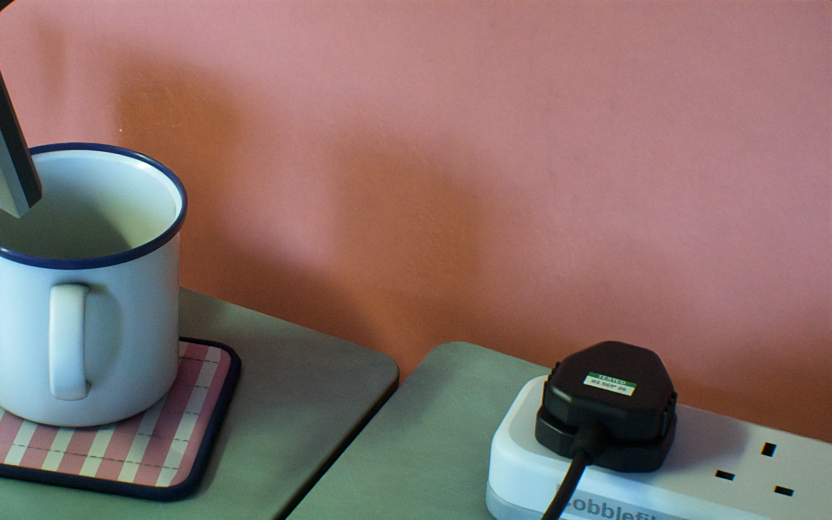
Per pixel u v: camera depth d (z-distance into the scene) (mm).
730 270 976
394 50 1007
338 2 1010
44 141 1127
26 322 915
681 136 959
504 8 971
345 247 1068
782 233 956
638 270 998
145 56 1074
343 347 1000
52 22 1091
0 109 525
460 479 927
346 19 1012
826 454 888
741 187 956
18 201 542
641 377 882
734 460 884
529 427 898
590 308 1019
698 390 1011
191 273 1120
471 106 1001
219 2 1040
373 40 1010
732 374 999
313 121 1045
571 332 1029
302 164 1059
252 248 1095
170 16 1056
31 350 921
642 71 954
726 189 960
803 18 909
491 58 985
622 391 874
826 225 945
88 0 1075
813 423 990
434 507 912
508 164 1005
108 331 916
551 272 1020
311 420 957
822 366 976
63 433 937
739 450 889
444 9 986
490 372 987
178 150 1090
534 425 899
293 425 953
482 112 1000
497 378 984
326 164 1052
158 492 908
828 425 987
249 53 1045
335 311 1088
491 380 983
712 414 908
